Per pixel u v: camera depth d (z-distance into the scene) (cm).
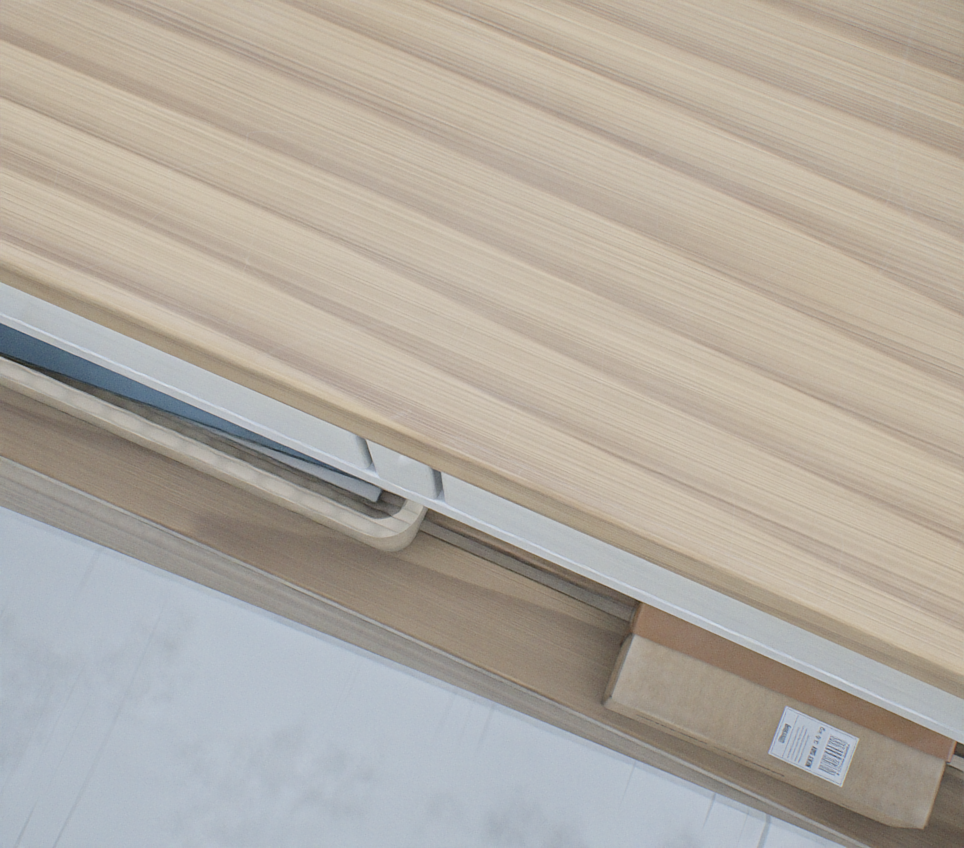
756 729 83.1
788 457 27.5
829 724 83.2
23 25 29.7
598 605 108.7
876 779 82.5
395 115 29.2
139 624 34.3
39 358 94.2
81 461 94.3
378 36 29.6
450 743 33.6
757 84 29.2
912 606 26.8
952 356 27.9
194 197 28.8
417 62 29.4
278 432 43.8
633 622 84.6
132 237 28.6
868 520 27.2
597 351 28.0
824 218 28.5
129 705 33.9
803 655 40.7
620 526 27.4
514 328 28.1
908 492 27.3
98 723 33.8
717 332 28.0
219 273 28.4
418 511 76.0
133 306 28.4
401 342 28.1
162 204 28.8
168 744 33.7
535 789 33.3
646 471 27.4
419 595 92.0
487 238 28.5
